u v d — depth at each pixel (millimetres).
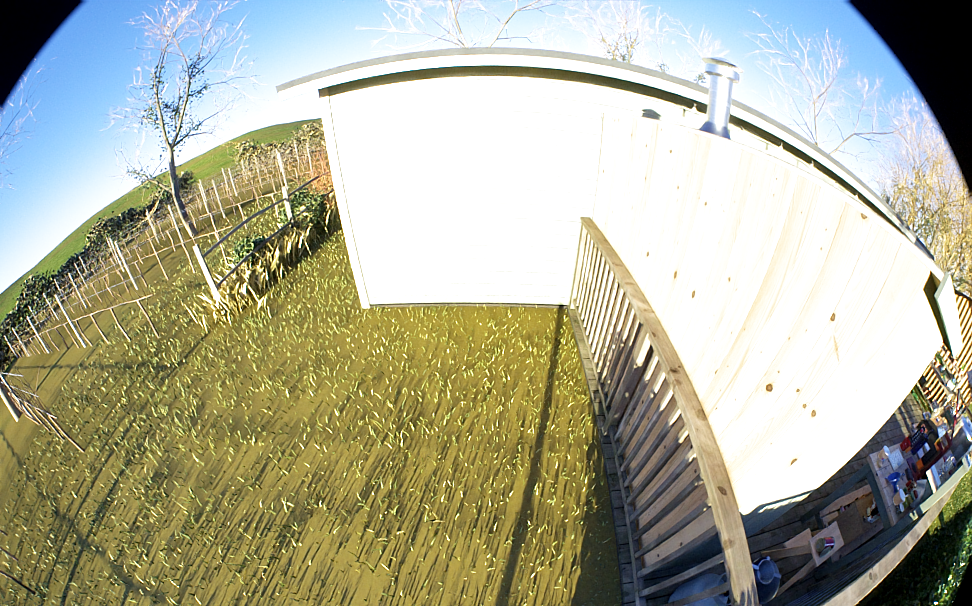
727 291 981
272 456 2285
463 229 2899
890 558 356
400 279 3327
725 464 980
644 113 1890
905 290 214
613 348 2198
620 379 2088
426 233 2947
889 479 737
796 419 632
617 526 1812
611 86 1776
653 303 1652
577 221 2737
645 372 1782
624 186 1852
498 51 1499
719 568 1465
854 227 337
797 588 1156
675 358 1384
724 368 1029
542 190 2564
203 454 2277
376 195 2668
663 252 1476
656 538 1339
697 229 1127
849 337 422
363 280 3341
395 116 2131
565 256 3014
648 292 1706
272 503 1966
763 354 797
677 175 1190
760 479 766
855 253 357
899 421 1737
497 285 3320
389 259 3160
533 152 2317
